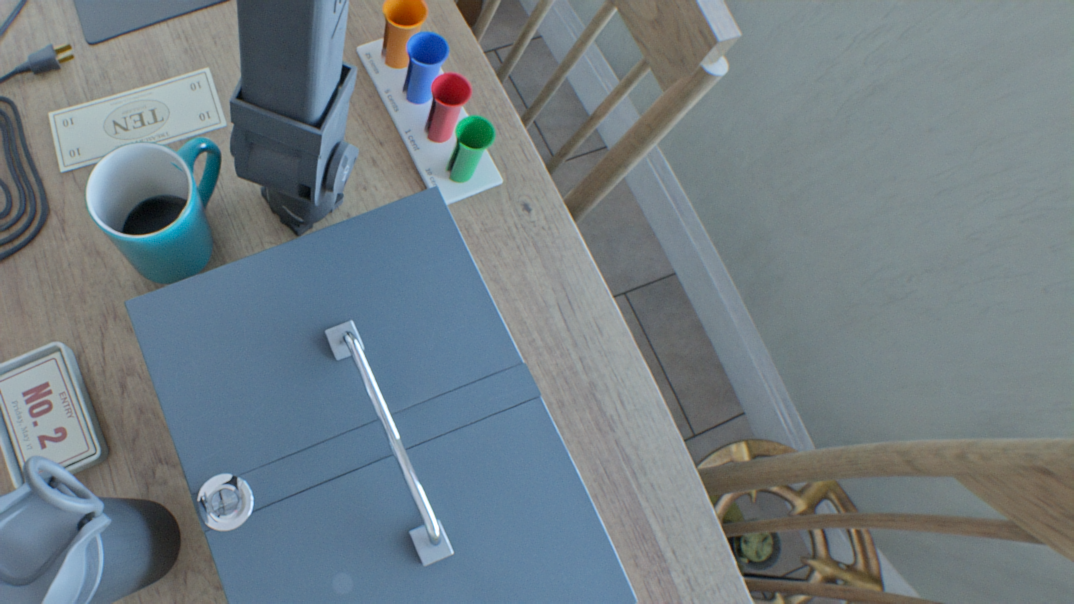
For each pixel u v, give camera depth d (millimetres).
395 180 547
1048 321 793
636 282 1316
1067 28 734
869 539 898
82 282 528
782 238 1018
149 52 579
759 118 974
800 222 971
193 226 459
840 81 852
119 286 527
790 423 1136
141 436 498
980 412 865
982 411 863
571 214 676
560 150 669
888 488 1000
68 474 278
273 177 424
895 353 907
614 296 1311
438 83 504
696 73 465
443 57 509
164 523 441
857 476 482
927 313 858
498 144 554
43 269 531
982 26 762
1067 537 418
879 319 908
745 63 961
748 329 1172
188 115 562
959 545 963
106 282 528
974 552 955
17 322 520
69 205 544
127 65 576
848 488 1063
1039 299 790
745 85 976
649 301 1306
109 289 526
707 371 1271
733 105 1013
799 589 568
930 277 841
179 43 581
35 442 483
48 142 559
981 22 762
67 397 491
